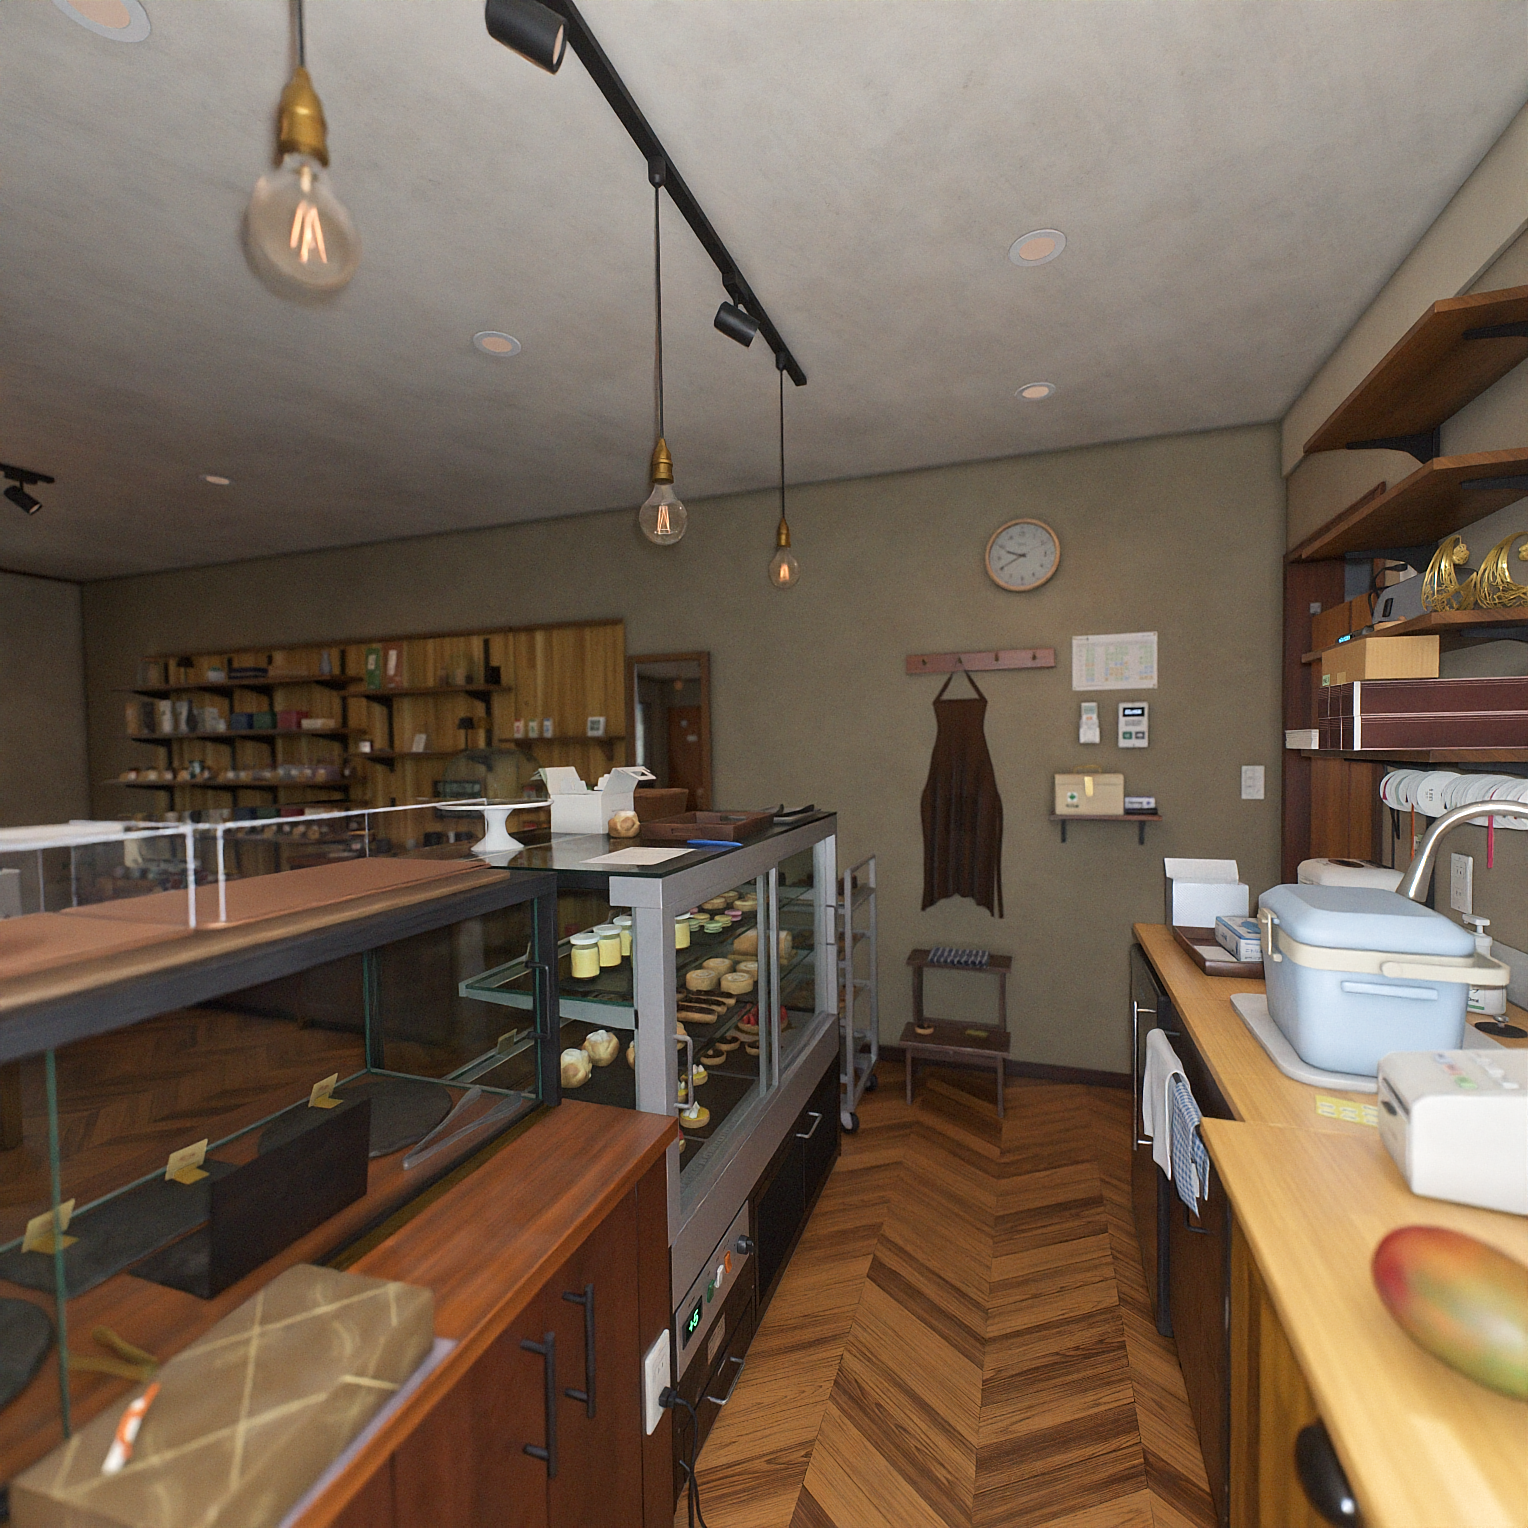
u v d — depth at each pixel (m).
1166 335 2.117
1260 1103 1.045
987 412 2.592
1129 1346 1.684
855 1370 1.631
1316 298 1.950
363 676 4.092
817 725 3.290
